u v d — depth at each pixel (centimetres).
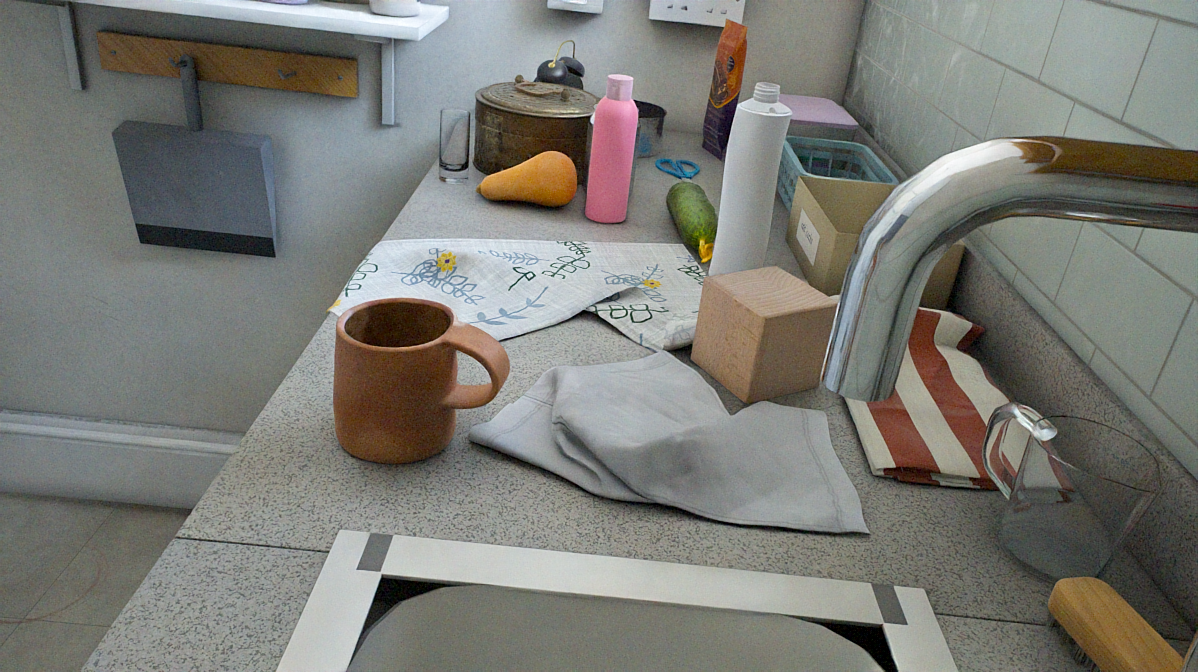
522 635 52.4
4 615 158.7
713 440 60.9
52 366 176.1
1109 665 47.3
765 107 84.9
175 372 175.8
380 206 159.0
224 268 165.5
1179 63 61.7
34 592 164.0
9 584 165.1
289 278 165.9
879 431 68.5
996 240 86.3
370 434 59.2
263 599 48.5
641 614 51.7
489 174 118.5
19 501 185.1
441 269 87.1
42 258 165.8
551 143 114.8
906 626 51.3
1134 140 65.8
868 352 24.1
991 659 50.0
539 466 61.0
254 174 151.3
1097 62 72.0
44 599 162.7
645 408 68.4
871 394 24.6
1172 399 58.7
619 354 77.6
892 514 61.0
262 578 49.9
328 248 163.0
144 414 180.4
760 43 144.5
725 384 74.0
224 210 155.9
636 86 148.2
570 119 114.1
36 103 152.9
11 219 162.6
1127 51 68.0
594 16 143.5
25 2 145.6
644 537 56.2
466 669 52.9
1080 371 68.1
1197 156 22.1
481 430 62.8
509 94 117.8
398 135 153.2
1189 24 61.1
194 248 160.9
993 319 83.2
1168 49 63.1
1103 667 47.7
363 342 63.2
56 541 176.0
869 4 138.2
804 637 51.2
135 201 155.7
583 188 114.5
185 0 122.0
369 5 129.0
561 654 52.9
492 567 52.2
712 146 139.1
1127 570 58.2
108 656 44.3
